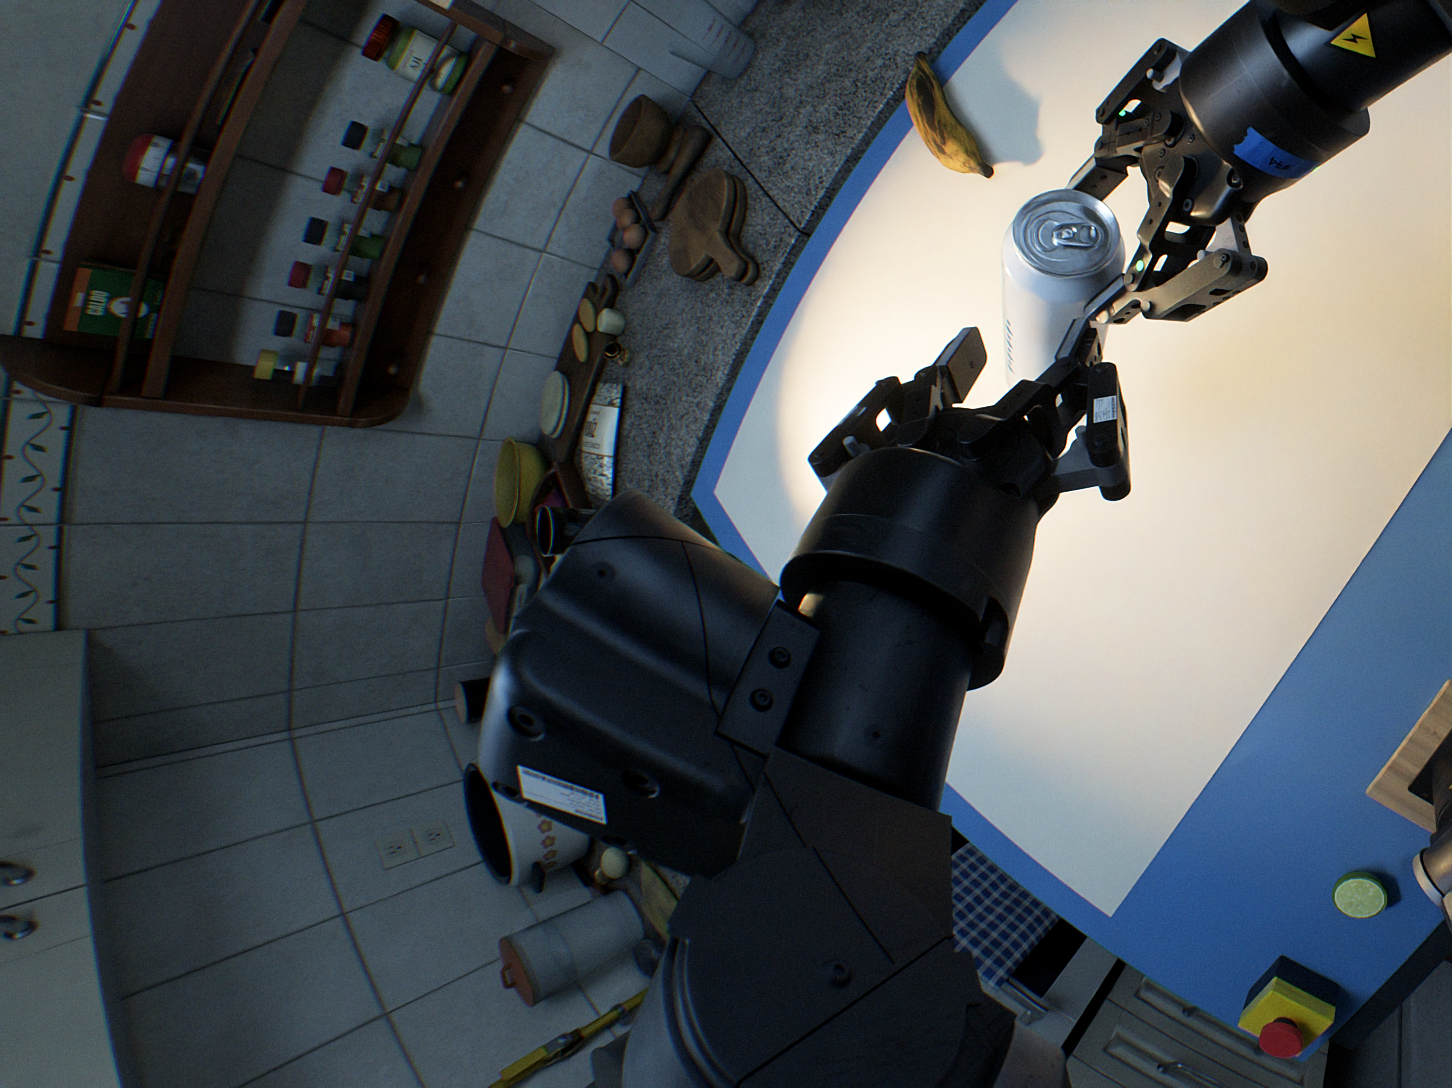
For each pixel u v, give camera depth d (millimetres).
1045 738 498
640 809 54
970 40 601
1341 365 543
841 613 119
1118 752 497
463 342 378
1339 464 531
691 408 557
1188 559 521
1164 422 537
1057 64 590
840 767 95
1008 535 171
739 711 84
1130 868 480
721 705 78
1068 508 527
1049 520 526
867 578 130
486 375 430
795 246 592
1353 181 565
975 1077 60
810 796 79
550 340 538
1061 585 518
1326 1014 417
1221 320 549
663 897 442
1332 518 526
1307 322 548
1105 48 592
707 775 65
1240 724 502
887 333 551
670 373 564
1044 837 483
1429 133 572
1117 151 276
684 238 548
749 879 54
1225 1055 771
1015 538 175
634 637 67
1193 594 517
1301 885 481
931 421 200
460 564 419
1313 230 559
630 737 55
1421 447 533
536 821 353
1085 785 492
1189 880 481
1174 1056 715
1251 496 528
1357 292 551
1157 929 472
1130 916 474
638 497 82
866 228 568
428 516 355
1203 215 252
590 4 387
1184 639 512
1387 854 486
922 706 122
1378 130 573
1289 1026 395
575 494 515
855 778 96
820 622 115
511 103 338
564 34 374
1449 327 546
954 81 592
